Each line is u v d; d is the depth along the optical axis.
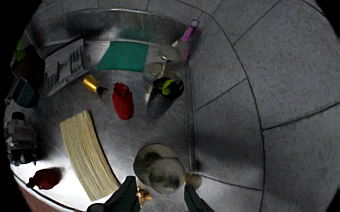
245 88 0.165
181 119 0.332
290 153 0.075
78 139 0.182
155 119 0.298
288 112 0.087
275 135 0.103
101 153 0.202
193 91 0.366
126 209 0.061
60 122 0.168
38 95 0.126
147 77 0.278
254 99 0.147
